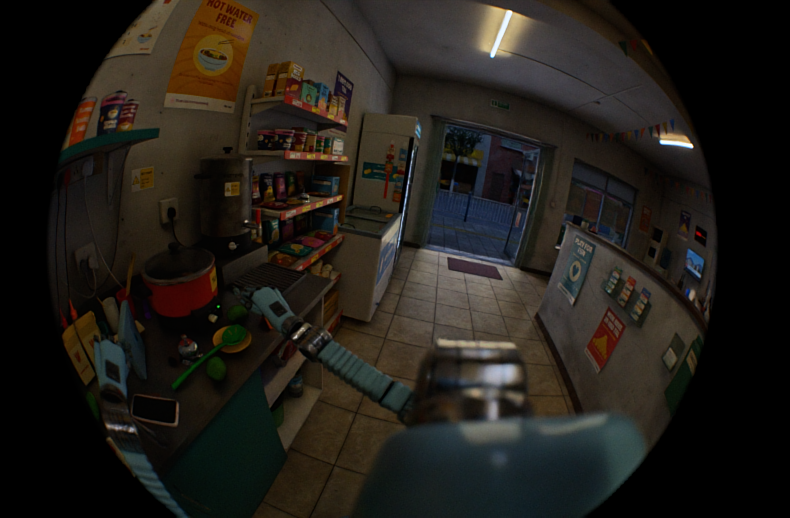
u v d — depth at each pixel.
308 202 1.390
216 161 0.732
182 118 0.657
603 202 3.411
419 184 4.119
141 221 0.599
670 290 0.612
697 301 1.113
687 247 1.731
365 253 1.960
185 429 0.297
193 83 0.627
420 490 0.059
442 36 2.031
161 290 0.484
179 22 0.352
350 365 0.500
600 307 1.388
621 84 1.228
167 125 0.597
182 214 0.809
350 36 1.723
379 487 0.077
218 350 0.558
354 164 2.779
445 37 2.039
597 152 3.095
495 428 0.086
